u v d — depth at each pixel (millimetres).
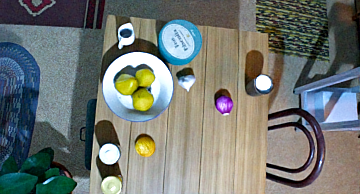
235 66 1232
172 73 1185
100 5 1950
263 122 1212
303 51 2135
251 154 1183
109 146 999
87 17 1923
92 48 1901
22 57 1815
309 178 1118
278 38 2118
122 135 1117
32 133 1756
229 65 1228
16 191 810
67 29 1894
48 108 1798
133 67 1143
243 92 1219
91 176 1075
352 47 2223
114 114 1125
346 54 2202
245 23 2099
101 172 1083
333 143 2064
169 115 1157
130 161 1106
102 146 994
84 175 1769
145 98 1049
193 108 1176
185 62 1159
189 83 1140
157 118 1148
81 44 1893
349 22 2258
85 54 1888
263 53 1262
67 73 1850
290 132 2023
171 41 1125
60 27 1886
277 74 2076
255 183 1167
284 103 2049
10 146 1719
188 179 1129
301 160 2004
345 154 2067
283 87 2067
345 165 2053
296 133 2029
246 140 1189
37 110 1784
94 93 1858
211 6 2079
